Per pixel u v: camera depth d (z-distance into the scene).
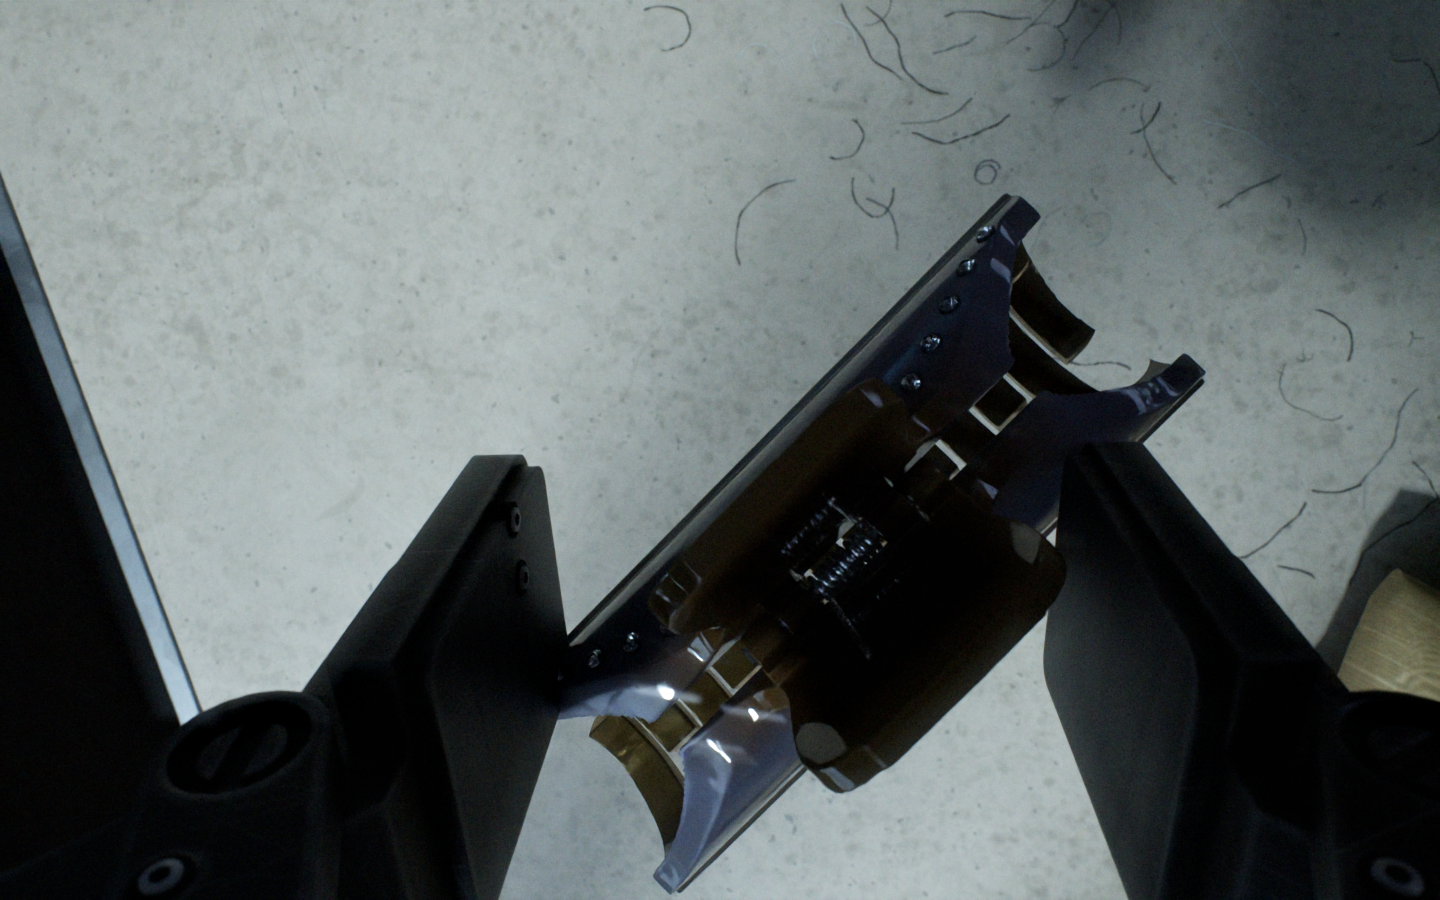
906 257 0.326
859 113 0.327
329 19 0.353
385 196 0.352
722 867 0.339
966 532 0.095
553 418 0.344
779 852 0.336
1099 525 0.091
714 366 0.336
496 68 0.345
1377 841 0.055
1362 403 0.307
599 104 0.340
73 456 1.106
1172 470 0.315
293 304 0.358
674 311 0.337
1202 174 0.312
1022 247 0.123
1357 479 0.307
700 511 0.116
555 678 0.110
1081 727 0.098
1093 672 0.094
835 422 0.083
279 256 0.358
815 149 0.329
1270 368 0.310
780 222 0.331
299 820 0.060
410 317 0.351
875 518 0.100
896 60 0.325
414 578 0.082
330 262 0.355
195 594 0.366
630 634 0.108
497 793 0.089
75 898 0.063
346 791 0.070
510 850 0.092
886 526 0.100
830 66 0.328
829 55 0.328
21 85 0.372
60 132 0.370
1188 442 0.314
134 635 1.091
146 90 0.364
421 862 0.076
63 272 0.371
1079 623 0.098
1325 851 0.056
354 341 0.355
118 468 0.369
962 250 0.111
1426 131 0.302
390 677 0.071
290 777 0.064
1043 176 0.319
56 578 1.021
